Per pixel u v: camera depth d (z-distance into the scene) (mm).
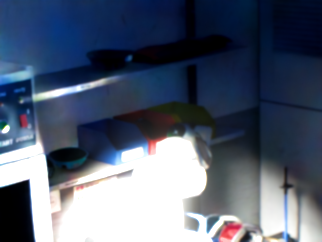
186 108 3632
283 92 3877
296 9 3703
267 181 4081
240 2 3846
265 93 3963
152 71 3241
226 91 3914
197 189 2764
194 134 3193
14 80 2636
